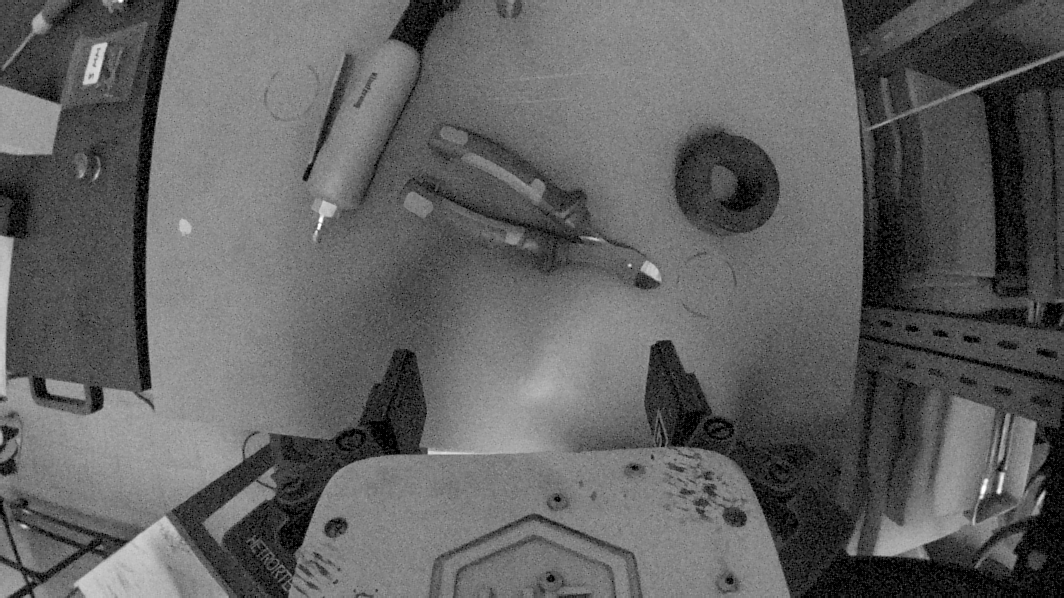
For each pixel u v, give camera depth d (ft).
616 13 1.101
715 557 0.264
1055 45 1.745
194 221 1.133
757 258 1.142
